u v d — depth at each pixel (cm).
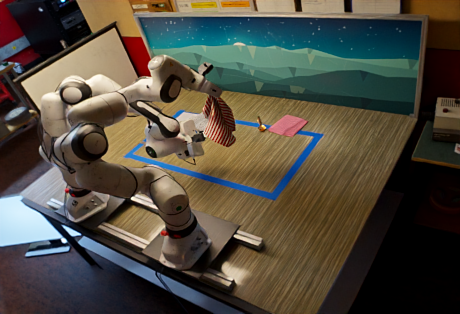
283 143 197.7
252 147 200.5
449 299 194.3
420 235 228.5
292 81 218.3
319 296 129.0
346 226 149.3
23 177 369.1
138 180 120.9
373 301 203.2
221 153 202.0
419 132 211.5
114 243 168.2
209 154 203.5
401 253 222.0
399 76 181.1
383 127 191.0
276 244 149.8
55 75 239.5
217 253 146.8
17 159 398.6
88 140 105.0
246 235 151.4
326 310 182.4
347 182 167.3
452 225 191.3
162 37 247.2
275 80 224.4
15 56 593.5
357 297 188.9
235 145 204.9
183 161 203.5
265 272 140.9
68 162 113.1
